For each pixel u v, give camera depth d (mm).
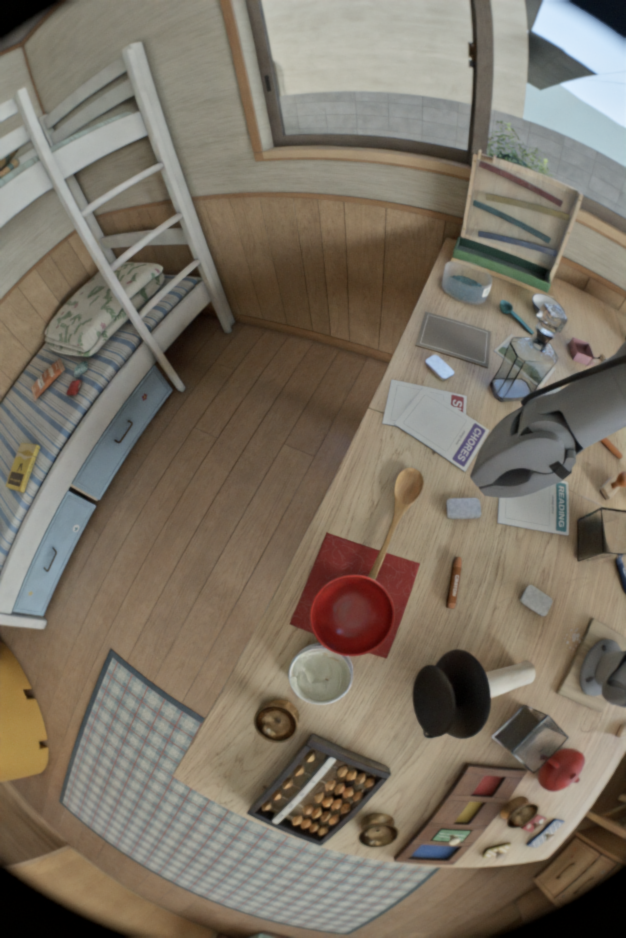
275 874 498
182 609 1158
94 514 1382
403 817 267
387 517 507
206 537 1287
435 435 556
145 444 1527
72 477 1181
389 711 371
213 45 393
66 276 1463
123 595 1194
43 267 1277
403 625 430
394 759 330
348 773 310
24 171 427
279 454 1423
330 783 303
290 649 431
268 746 358
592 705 289
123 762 811
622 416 198
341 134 728
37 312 1390
